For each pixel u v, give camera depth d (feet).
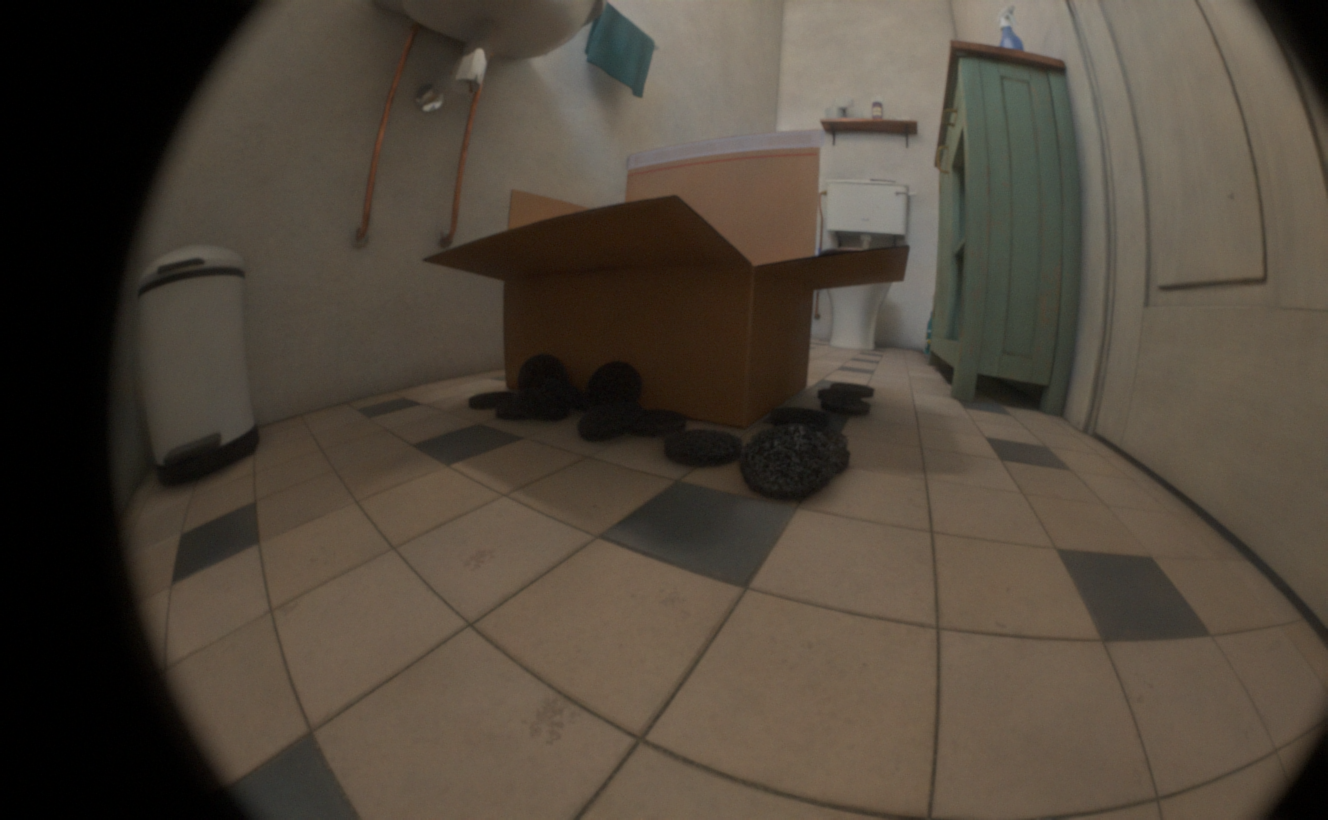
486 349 2.502
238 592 0.213
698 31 3.764
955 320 3.296
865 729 0.357
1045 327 2.132
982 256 2.172
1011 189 1.998
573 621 0.499
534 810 0.209
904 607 0.580
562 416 1.474
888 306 7.306
